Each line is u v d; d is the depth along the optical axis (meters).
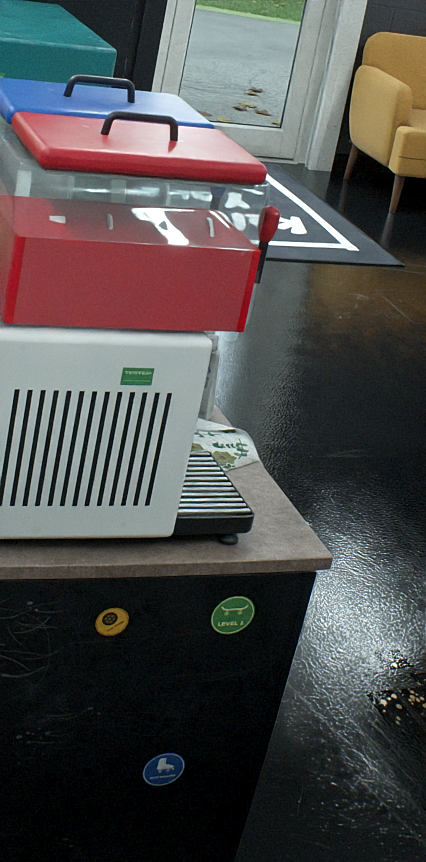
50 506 1.916
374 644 3.186
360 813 2.586
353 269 5.881
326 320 5.237
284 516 2.162
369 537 3.686
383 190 7.225
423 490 4.005
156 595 1.987
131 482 1.942
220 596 2.023
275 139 7.401
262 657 2.091
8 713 1.985
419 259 6.177
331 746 2.786
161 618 2.005
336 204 6.809
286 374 4.677
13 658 1.952
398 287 5.753
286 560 2.037
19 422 1.857
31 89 2.041
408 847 2.502
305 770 2.697
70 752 2.047
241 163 1.844
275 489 2.245
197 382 1.918
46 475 1.897
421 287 5.804
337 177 7.315
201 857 2.217
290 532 2.116
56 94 2.037
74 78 2.028
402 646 3.194
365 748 2.794
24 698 1.984
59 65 2.371
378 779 2.698
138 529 1.974
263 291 5.429
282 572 2.045
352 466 4.087
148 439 1.926
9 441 1.861
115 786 2.099
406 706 2.960
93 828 2.119
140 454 1.931
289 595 2.063
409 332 5.261
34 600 1.927
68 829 2.104
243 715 2.124
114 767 2.084
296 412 4.394
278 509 2.181
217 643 2.054
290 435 4.225
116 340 1.860
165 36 7.019
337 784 2.666
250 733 2.143
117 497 1.944
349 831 2.529
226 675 2.083
